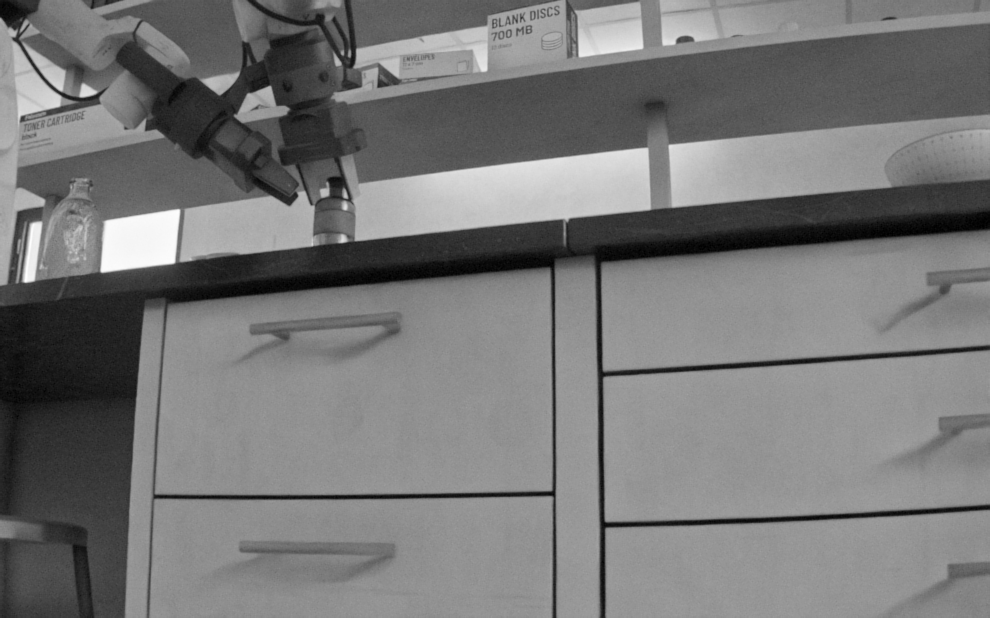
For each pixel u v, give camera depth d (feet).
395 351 3.368
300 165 4.282
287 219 15.368
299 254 3.461
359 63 13.410
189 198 6.615
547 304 3.239
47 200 6.508
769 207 2.982
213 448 3.505
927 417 2.787
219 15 6.198
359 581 3.216
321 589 3.251
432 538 3.174
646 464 3.018
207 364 3.595
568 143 5.794
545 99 5.256
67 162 5.976
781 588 2.807
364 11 6.204
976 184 2.796
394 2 6.106
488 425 3.205
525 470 3.132
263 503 3.392
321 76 4.055
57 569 5.807
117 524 5.737
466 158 6.012
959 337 2.808
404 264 3.341
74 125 5.987
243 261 3.530
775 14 12.046
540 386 3.182
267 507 3.383
